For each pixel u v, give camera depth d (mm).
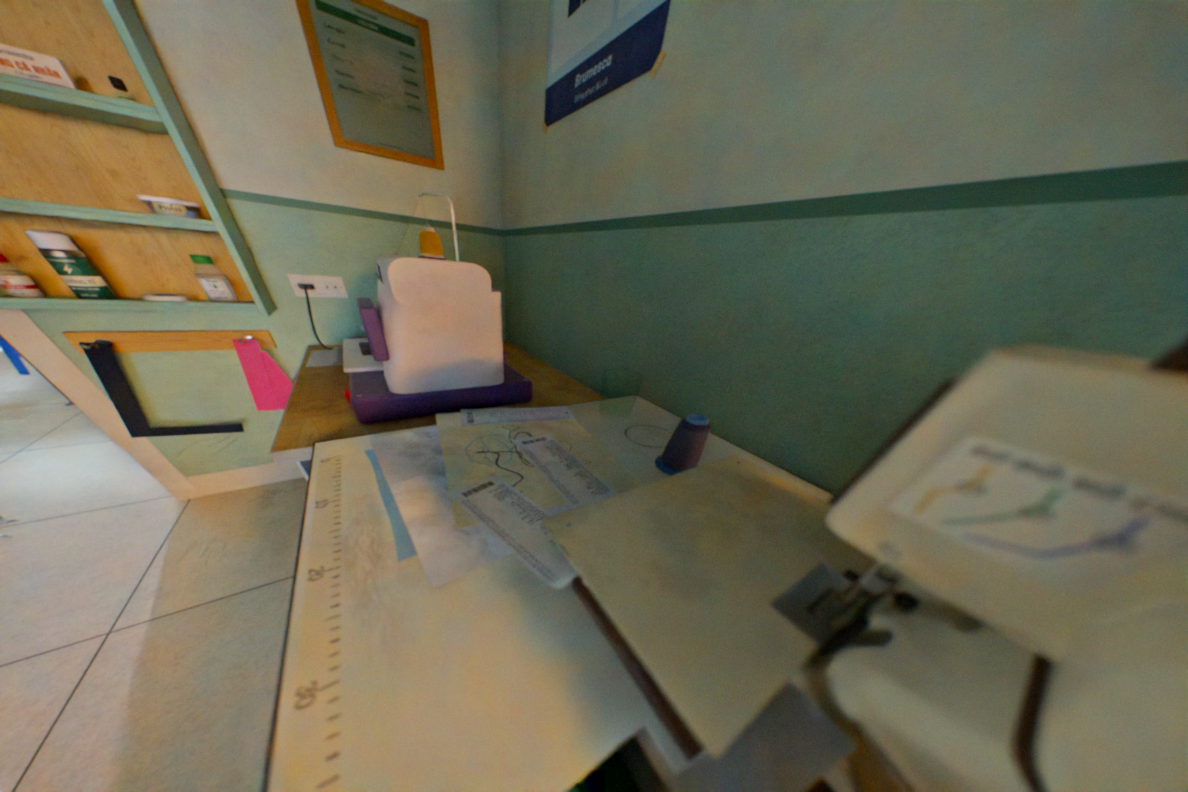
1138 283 232
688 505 262
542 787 162
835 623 170
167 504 1084
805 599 191
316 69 712
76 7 558
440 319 524
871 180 332
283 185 799
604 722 187
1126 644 75
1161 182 217
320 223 871
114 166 666
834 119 343
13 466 1183
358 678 196
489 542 299
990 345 295
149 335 828
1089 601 87
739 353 500
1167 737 61
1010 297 279
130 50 543
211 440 1047
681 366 602
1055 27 233
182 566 888
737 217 451
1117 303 240
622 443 497
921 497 110
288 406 613
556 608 247
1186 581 75
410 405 589
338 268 945
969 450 98
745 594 191
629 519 241
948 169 289
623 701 197
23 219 652
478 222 1049
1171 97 208
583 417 572
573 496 368
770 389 474
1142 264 229
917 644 149
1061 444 84
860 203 343
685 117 476
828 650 170
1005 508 95
